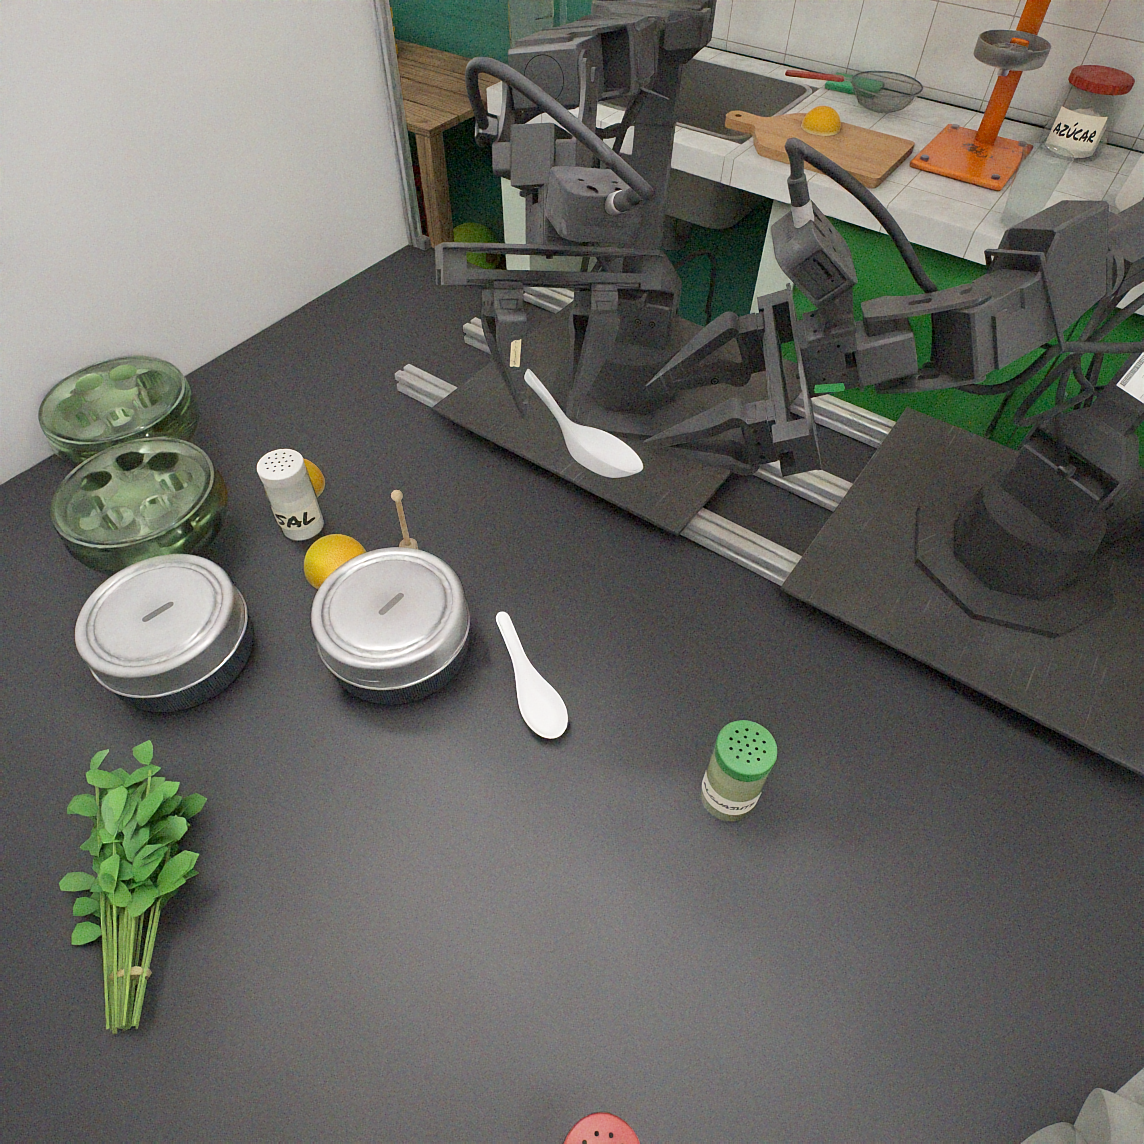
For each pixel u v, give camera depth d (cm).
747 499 96.8
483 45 219.9
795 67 176.1
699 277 227.3
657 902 66.1
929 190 136.1
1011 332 47.3
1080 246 46.6
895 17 157.8
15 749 74.7
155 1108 56.5
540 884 67.0
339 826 70.2
